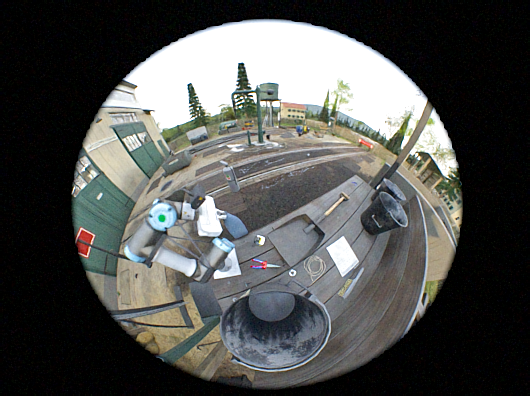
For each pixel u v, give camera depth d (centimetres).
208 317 57.1
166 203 15.3
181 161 299.0
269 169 263.0
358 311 20.0
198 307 64.4
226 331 13.7
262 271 54.1
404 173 115.5
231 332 14.6
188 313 56.8
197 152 460.0
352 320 16.7
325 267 52.0
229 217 41.7
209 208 33.3
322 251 59.8
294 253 57.3
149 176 326.3
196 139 691.2
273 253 61.8
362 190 99.9
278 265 56.4
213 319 52.5
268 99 653.7
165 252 14.4
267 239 68.6
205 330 30.7
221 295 41.9
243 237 69.8
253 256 60.7
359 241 59.6
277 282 49.0
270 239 63.3
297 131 688.5
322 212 81.2
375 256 47.4
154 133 347.7
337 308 30.6
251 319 29.0
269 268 55.3
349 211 80.0
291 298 40.9
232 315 21.6
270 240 62.7
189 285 83.6
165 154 531.2
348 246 58.4
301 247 60.5
